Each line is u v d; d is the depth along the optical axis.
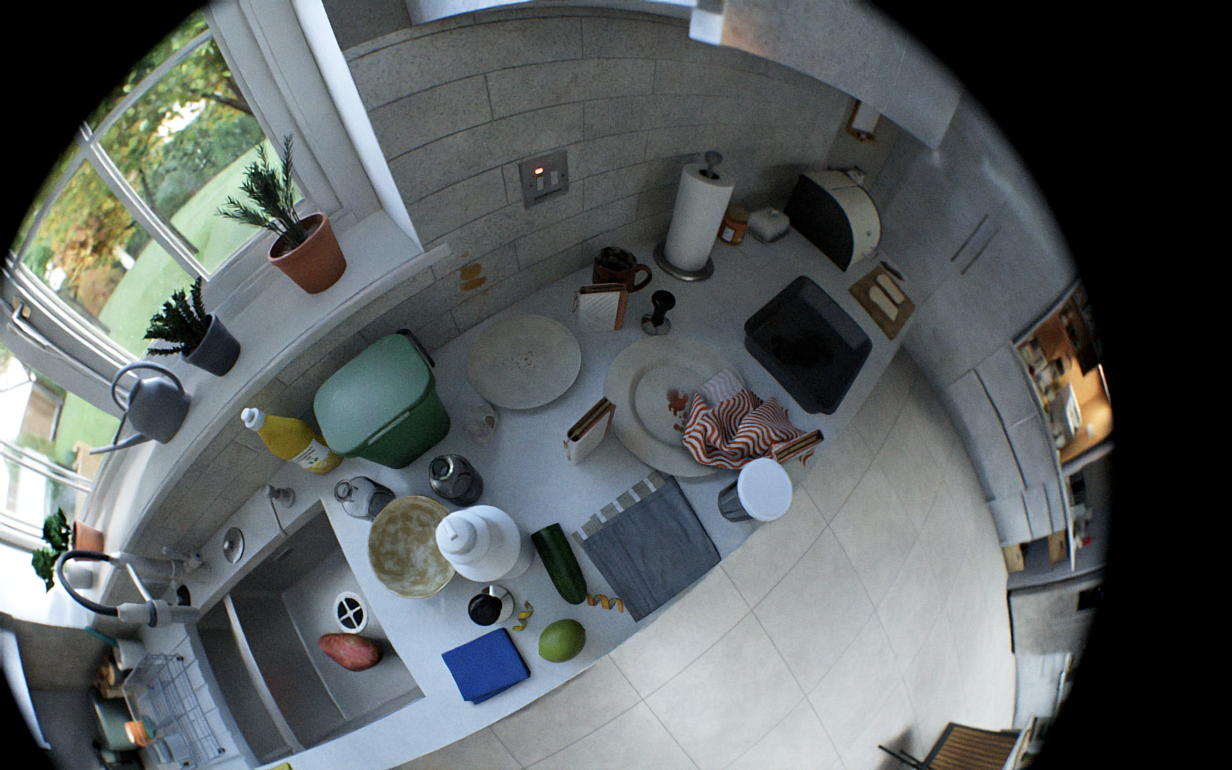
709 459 0.499
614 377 0.567
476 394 0.599
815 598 1.229
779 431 0.476
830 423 0.536
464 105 0.259
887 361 0.566
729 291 0.635
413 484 0.561
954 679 0.852
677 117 0.386
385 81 0.183
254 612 0.613
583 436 0.450
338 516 0.555
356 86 0.172
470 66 0.209
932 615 1.059
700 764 1.067
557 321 0.633
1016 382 0.629
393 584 0.468
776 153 0.555
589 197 0.502
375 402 0.426
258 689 0.612
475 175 0.365
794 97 0.354
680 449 0.532
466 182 0.368
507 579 0.508
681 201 0.500
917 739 0.798
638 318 0.624
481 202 0.412
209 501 0.496
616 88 0.303
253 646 0.544
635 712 1.180
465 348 0.630
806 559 1.287
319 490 0.572
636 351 0.579
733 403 0.513
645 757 1.110
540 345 0.611
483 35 0.171
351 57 0.134
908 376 1.496
